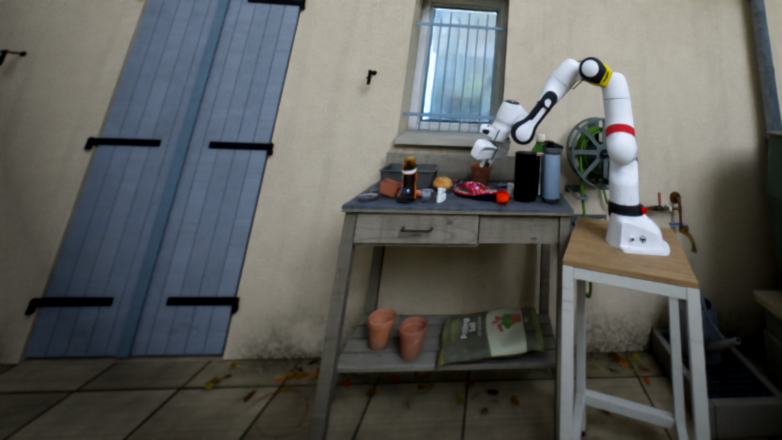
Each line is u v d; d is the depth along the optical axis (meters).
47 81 1.729
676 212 1.891
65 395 1.319
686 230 1.772
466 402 1.373
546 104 1.333
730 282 1.830
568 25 2.097
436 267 1.705
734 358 1.550
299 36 1.913
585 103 1.988
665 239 1.243
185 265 1.602
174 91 1.780
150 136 1.718
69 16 1.814
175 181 1.671
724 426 1.274
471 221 1.282
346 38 1.937
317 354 1.570
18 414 1.234
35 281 1.529
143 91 1.765
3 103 1.685
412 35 2.020
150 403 1.301
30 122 1.677
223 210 1.672
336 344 1.150
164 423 1.227
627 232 1.147
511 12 2.079
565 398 0.948
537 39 2.054
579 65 1.324
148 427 1.210
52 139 1.669
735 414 1.287
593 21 2.121
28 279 1.528
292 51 1.889
